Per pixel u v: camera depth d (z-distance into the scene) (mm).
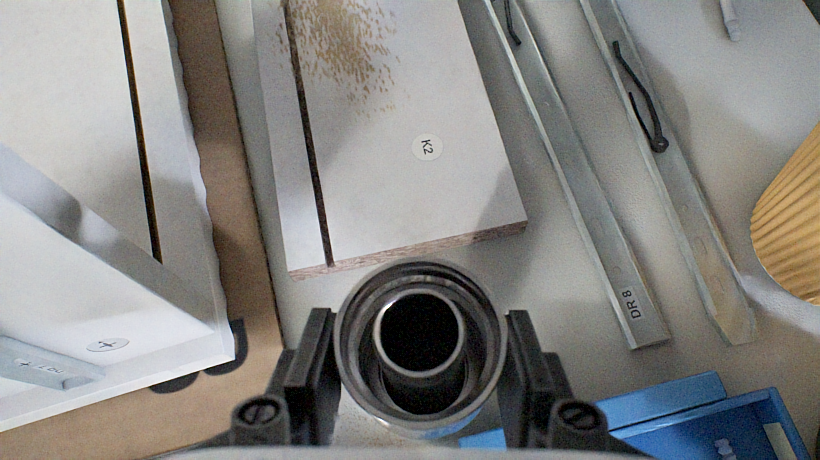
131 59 314
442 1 324
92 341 215
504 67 323
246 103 321
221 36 336
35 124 293
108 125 291
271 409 127
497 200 275
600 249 279
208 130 309
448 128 292
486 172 281
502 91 317
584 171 295
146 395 257
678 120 306
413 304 160
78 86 301
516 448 139
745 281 271
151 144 286
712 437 242
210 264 263
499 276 276
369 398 157
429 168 283
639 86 310
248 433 119
